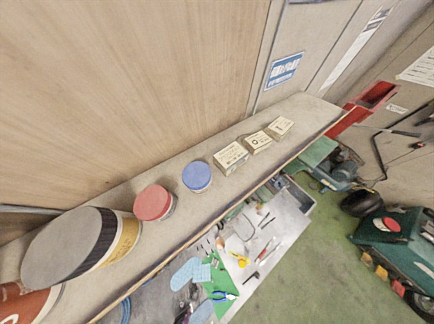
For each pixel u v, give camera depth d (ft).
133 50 0.463
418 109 3.257
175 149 1.013
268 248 2.566
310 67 1.406
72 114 0.488
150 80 0.564
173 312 2.100
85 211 0.510
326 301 3.900
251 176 0.912
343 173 4.678
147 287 2.286
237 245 2.636
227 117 1.132
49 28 0.337
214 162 0.946
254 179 0.897
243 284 2.264
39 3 0.307
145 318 2.067
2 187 0.518
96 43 0.401
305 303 3.884
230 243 2.660
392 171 4.335
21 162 0.498
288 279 4.213
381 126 4.021
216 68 0.719
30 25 0.319
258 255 2.530
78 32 0.368
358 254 4.570
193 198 0.823
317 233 4.988
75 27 0.359
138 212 0.599
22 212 0.618
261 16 0.661
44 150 0.515
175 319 1.987
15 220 0.647
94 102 0.502
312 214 5.412
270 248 2.594
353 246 4.714
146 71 0.532
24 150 0.479
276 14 0.702
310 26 0.935
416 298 3.725
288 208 3.061
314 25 0.953
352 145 4.920
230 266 2.437
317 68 1.536
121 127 0.634
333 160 5.821
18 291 0.464
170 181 0.901
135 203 0.625
